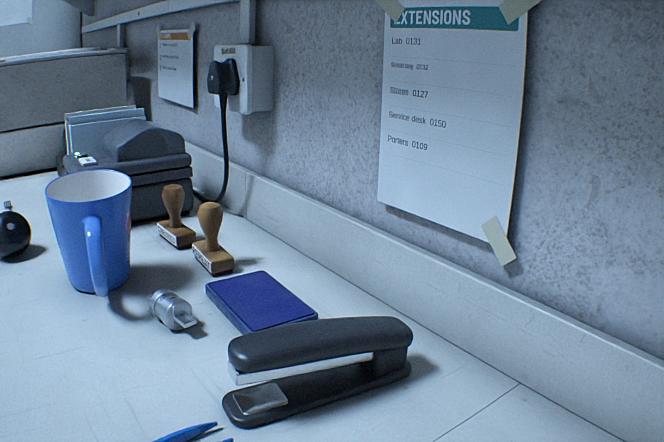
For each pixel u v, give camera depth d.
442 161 0.410
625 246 0.300
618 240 0.304
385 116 0.455
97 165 0.618
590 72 0.297
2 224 0.527
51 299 0.465
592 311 0.328
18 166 0.889
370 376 0.371
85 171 0.500
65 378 0.352
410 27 0.407
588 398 0.320
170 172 0.676
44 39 1.569
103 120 0.765
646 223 0.285
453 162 0.401
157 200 0.676
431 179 0.424
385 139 0.461
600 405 0.312
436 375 0.385
